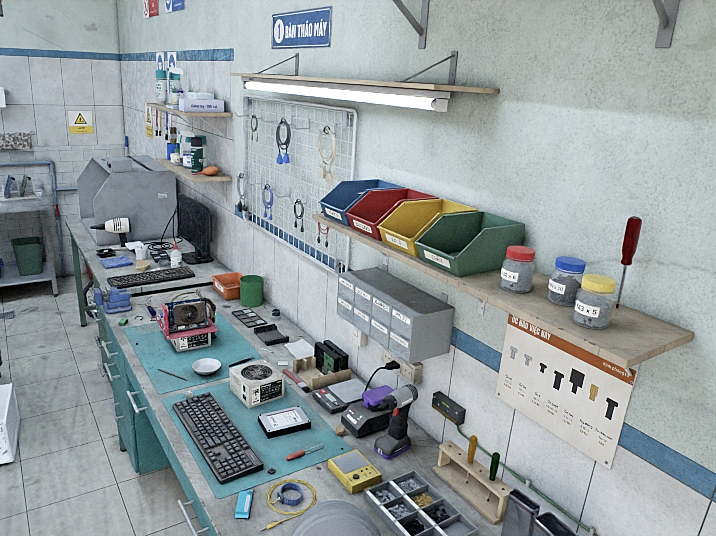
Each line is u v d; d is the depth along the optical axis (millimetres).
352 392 1959
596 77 1147
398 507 1473
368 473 1557
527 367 1411
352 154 1917
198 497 1470
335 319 2227
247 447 1640
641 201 1103
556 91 1233
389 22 1690
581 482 1318
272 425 1749
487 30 1374
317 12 2021
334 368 2042
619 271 1165
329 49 1994
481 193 1469
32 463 2745
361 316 1756
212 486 1507
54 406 3223
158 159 3410
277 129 2282
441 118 1557
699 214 1012
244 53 2622
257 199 2721
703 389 1047
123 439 2674
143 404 2050
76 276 4095
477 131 1450
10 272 4739
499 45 1349
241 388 1897
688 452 1087
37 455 2805
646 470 1170
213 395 1936
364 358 2081
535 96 1282
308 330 2445
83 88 4825
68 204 5047
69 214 5078
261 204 2689
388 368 1817
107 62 4867
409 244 1389
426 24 1549
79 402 3280
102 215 3419
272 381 1901
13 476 2646
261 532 1366
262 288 2701
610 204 1161
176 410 1812
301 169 2297
